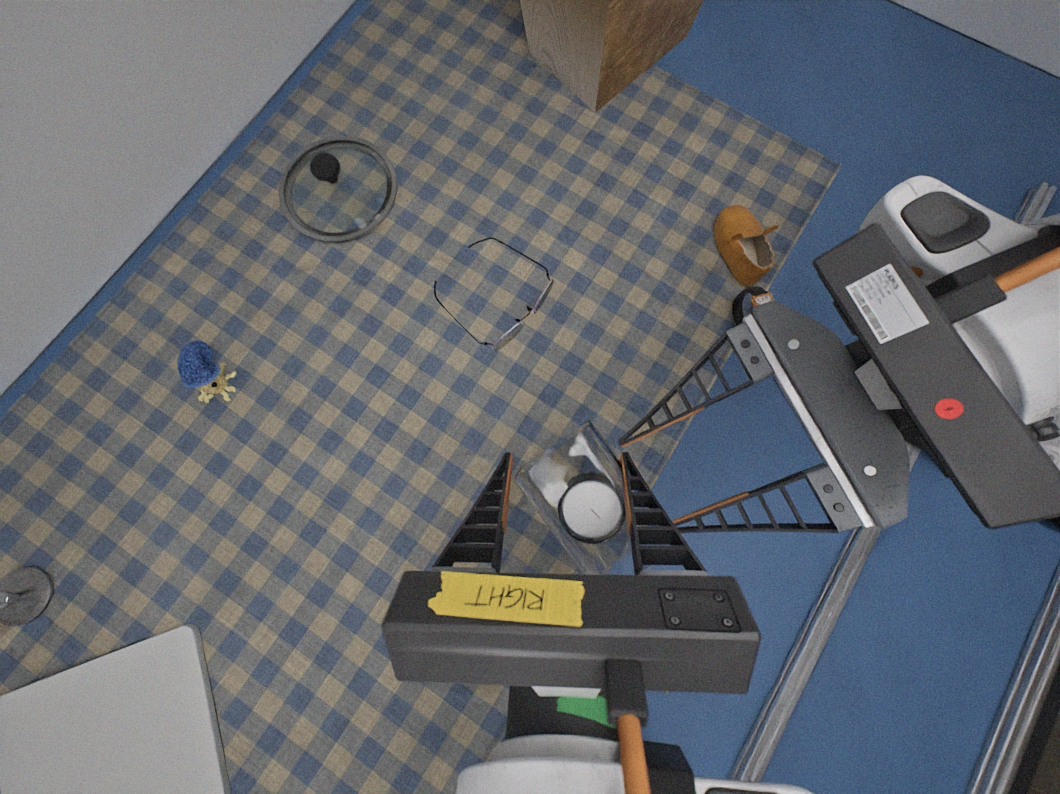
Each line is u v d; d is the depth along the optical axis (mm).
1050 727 534
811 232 649
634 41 608
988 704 536
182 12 547
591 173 666
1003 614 554
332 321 624
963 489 171
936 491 581
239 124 673
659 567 564
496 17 719
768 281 634
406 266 639
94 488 582
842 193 661
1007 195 659
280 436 594
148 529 573
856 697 536
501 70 700
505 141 677
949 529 572
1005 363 196
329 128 681
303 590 559
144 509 577
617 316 624
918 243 214
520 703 184
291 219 643
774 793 150
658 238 646
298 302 629
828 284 191
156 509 577
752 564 564
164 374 610
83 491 582
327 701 535
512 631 145
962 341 168
